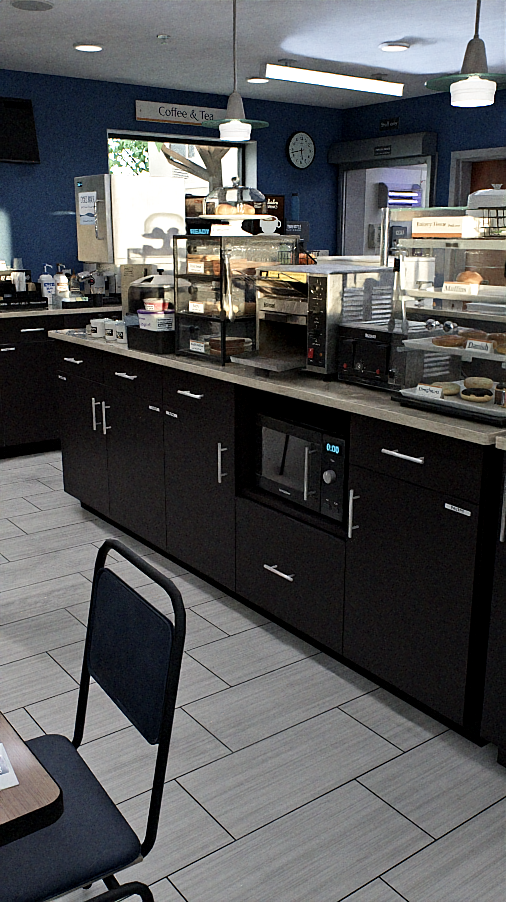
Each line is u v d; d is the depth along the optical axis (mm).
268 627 3085
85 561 3699
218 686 2684
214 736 2418
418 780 2226
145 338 3392
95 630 1601
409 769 2271
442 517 2230
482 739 2362
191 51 4876
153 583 3469
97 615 1595
